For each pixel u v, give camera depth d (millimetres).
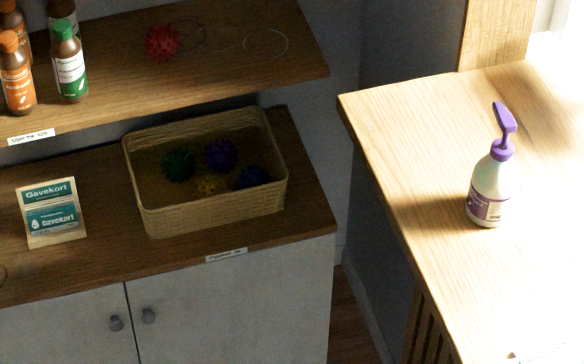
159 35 1852
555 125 1657
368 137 1635
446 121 1660
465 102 1689
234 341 2289
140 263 2017
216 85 1856
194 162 2143
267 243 2062
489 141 1632
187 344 2243
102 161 2192
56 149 2206
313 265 2164
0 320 1991
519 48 1736
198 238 2060
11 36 1697
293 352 2398
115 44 1929
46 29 1959
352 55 2269
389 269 2414
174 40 1857
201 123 2151
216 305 2166
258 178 2076
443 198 1554
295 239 2080
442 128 1649
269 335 2313
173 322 2166
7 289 1970
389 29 2046
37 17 1937
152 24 1967
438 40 1803
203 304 2150
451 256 1482
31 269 2003
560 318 1410
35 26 1951
